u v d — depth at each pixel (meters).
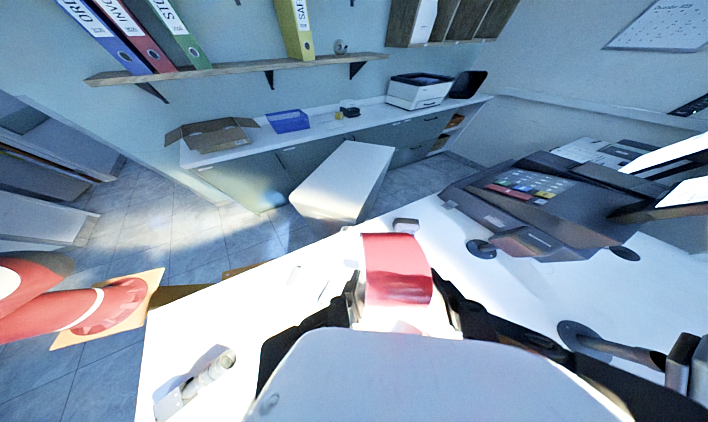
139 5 0.628
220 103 0.998
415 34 1.002
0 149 2.282
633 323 0.357
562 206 0.386
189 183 1.373
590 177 0.477
